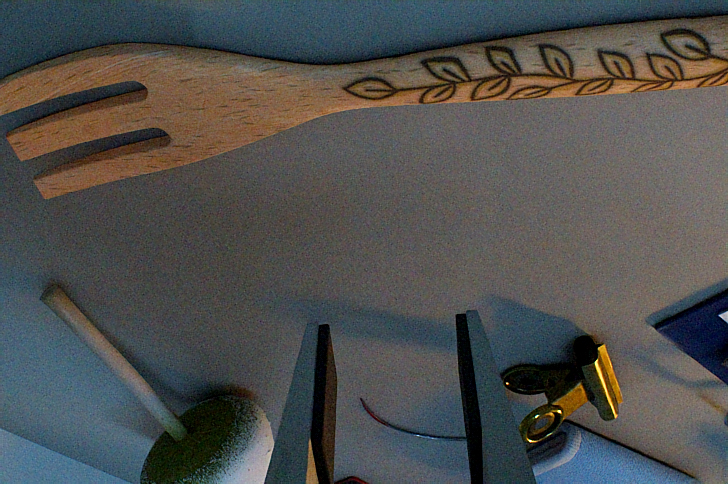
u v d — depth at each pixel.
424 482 0.532
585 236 0.358
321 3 0.283
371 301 0.400
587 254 0.367
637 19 0.279
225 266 0.387
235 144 0.322
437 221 0.357
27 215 0.370
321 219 0.361
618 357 0.421
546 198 0.343
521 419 0.469
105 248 0.384
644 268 0.371
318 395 0.165
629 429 0.472
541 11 0.280
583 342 0.413
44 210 0.367
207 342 0.433
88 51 0.298
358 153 0.332
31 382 0.475
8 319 0.431
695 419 0.461
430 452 0.503
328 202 0.353
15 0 0.287
